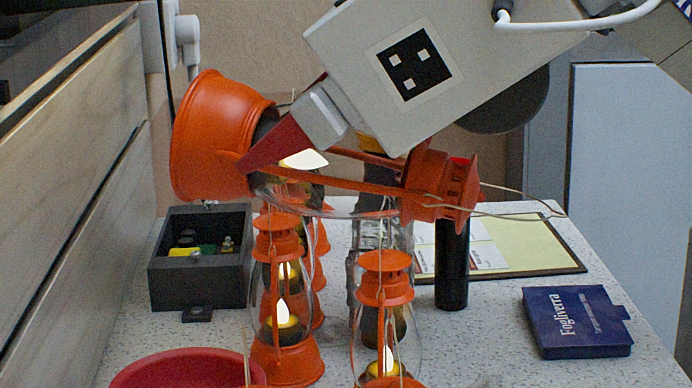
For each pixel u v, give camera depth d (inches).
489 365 25.72
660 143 49.78
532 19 11.26
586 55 48.53
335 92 12.31
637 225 51.40
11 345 18.73
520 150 44.74
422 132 12.22
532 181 44.64
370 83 12.10
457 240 28.16
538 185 44.73
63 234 22.99
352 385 24.96
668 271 52.54
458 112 11.99
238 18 45.20
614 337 25.88
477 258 32.42
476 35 11.51
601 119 49.13
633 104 48.93
